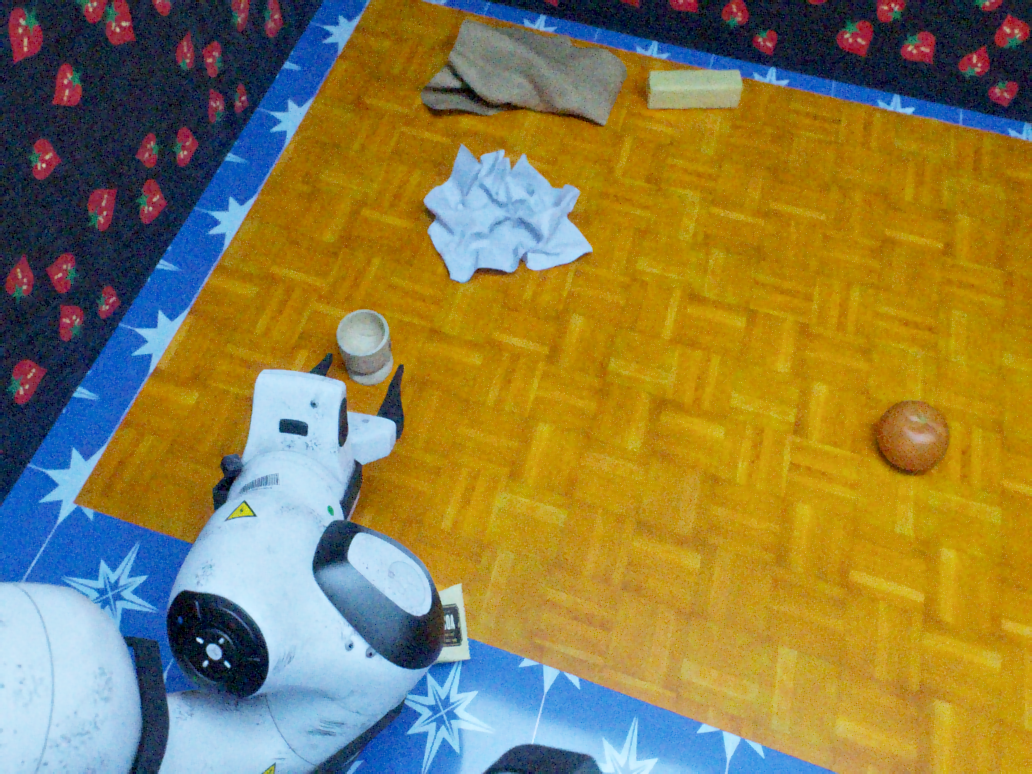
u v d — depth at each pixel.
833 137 1.087
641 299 0.959
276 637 0.517
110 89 0.837
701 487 0.845
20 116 0.740
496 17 1.197
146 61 0.878
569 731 0.733
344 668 0.550
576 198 0.997
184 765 0.538
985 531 0.828
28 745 0.383
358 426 0.717
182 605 0.518
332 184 1.036
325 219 1.008
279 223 1.004
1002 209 1.031
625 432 0.874
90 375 0.900
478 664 0.758
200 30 0.952
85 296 0.870
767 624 0.779
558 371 0.909
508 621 0.775
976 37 1.045
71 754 0.399
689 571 0.802
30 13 0.727
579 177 1.049
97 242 0.869
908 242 1.004
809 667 0.761
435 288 0.962
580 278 0.972
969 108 1.114
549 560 0.804
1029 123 1.106
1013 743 0.734
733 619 0.780
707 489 0.844
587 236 1.003
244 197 1.025
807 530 0.825
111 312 0.915
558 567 0.801
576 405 0.889
